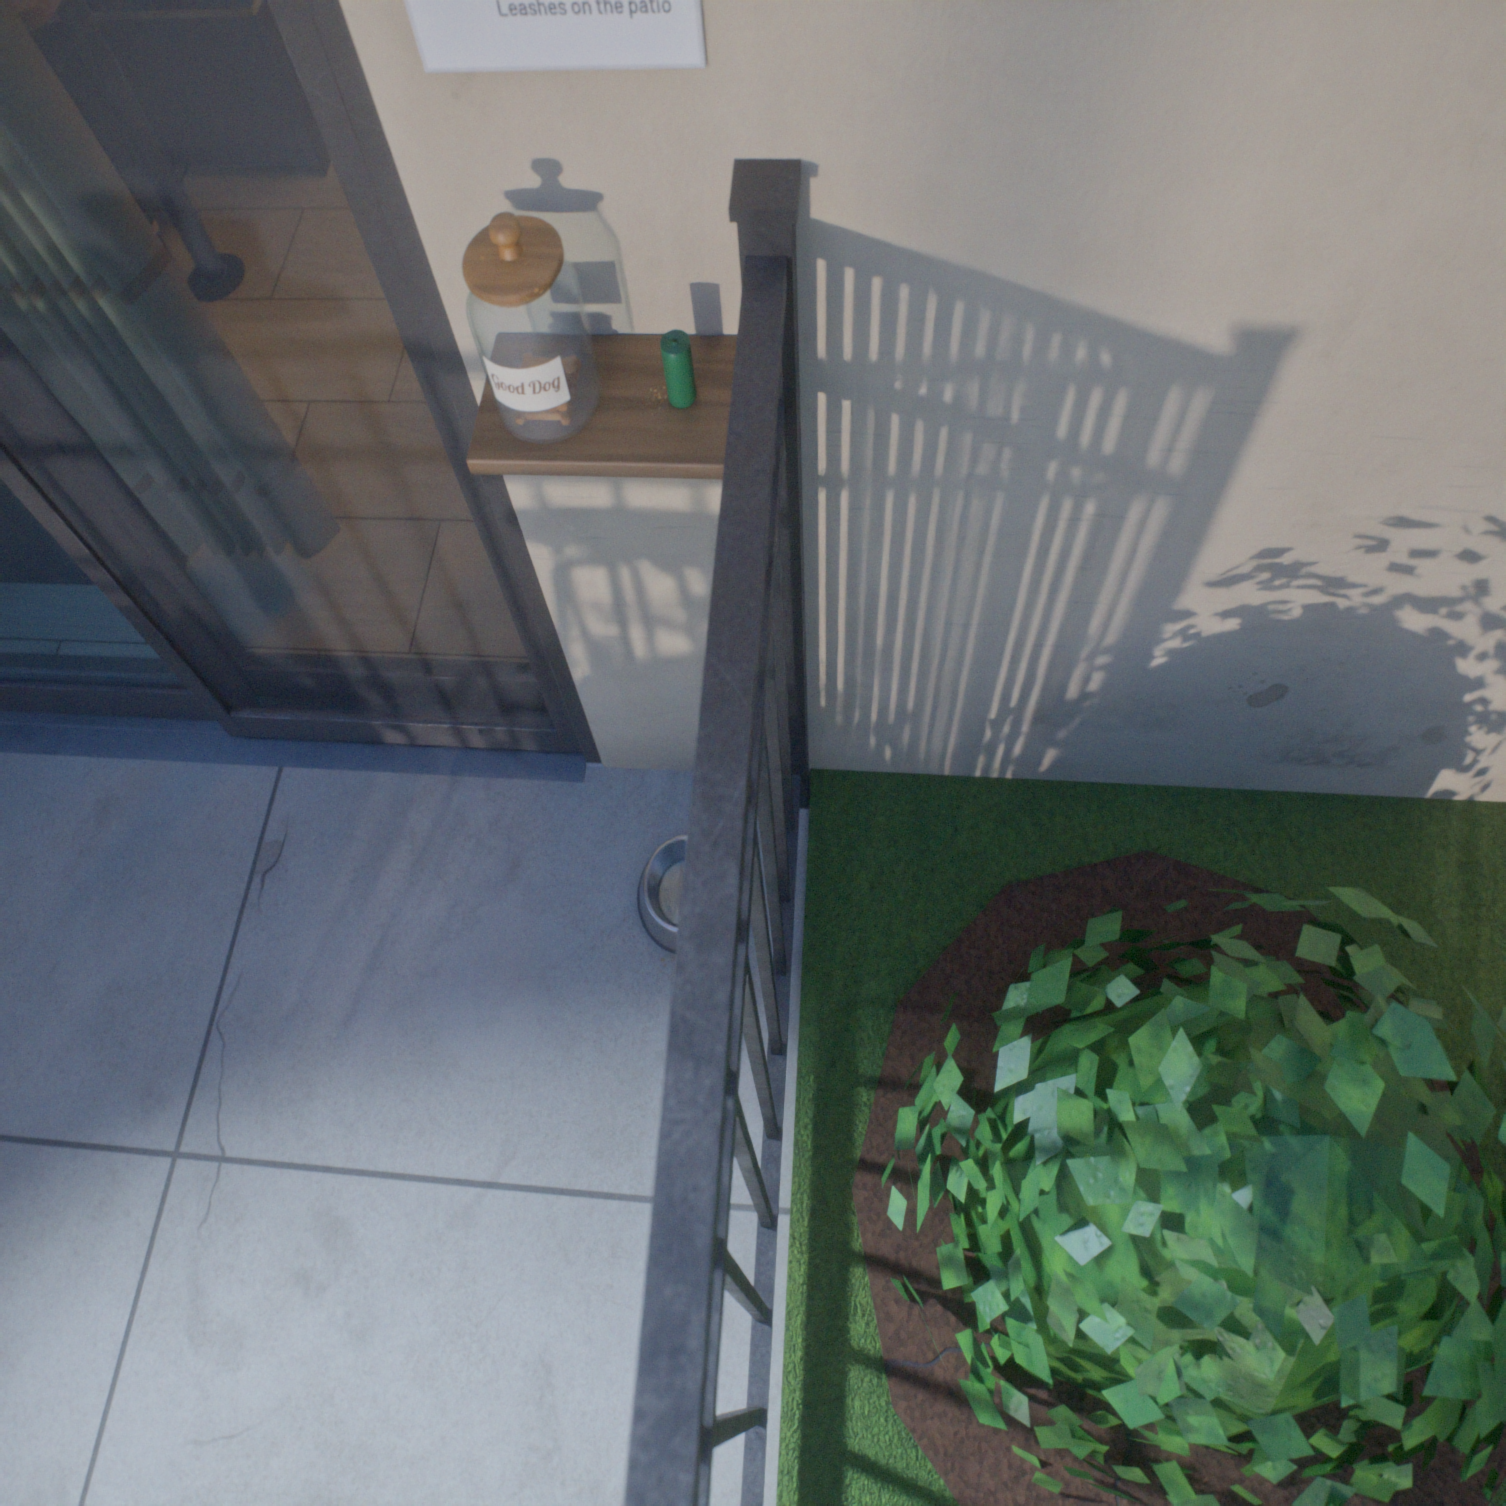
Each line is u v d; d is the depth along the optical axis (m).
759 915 1.120
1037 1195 1.101
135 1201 1.647
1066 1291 1.204
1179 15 0.820
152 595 1.638
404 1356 1.536
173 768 1.976
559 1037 1.724
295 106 0.966
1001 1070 1.262
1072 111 0.889
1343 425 1.142
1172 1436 1.273
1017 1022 1.433
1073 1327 1.206
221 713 1.916
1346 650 1.469
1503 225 0.938
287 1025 1.755
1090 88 0.872
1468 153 0.888
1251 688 1.563
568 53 0.876
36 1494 1.482
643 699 1.726
